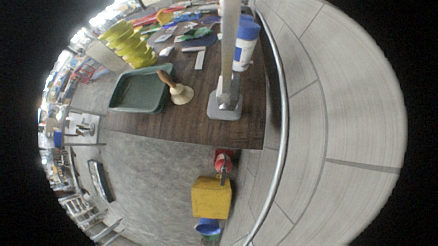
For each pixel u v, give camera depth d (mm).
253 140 325
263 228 239
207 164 1102
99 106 1182
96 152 1092
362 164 59
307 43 154
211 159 1108
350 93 88
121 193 1026
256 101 338
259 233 239
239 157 1110
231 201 1028
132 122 331
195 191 772
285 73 319
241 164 946
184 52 357
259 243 190
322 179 133
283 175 279
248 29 148
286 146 295
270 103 474
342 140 110
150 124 330
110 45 124
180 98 314
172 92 284
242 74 349
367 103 57
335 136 128
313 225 83
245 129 329
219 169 676
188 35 345
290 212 173
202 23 401
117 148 1108
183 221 1003
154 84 333
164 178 1079
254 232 254
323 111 163
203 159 1107
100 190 873
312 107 199
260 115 333
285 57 296
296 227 119
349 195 58
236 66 321
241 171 888
